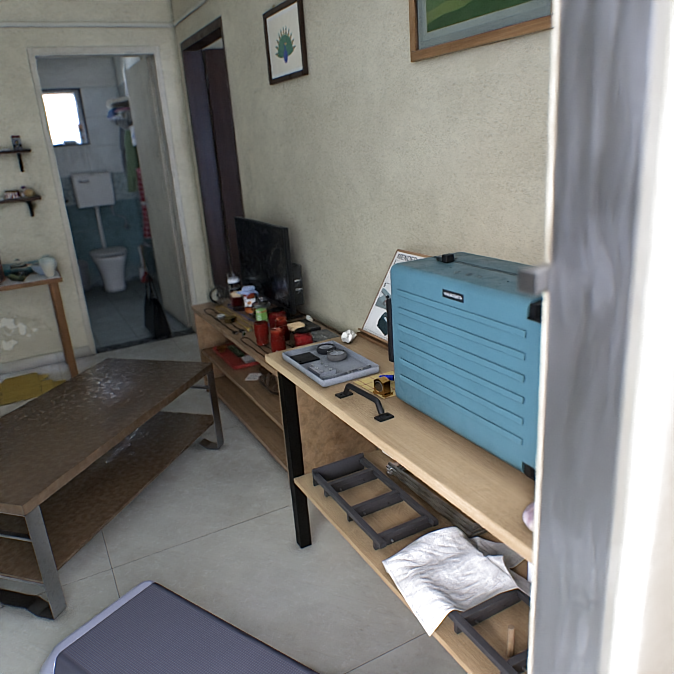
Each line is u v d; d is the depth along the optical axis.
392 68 2.074
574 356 0.623
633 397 0.588
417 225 2.141
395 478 2.054
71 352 3.751
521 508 1.100
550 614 0.744
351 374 1.733
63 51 3.956
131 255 7.026
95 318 5.542
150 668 1.491
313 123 2.678
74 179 6.413
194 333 4.862
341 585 2.005
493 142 1.723
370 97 2.232
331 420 2.597
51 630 1.902
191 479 2.719
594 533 0.650
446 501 1.904
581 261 0.590
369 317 2.112
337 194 2.619
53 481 1.919
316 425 2.567
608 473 0.615
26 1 3.791
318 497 1.979
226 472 2.756
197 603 1.973
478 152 1.787
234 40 3.294
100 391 2.625
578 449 0.645
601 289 0.576
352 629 1.821
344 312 2.802
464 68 1.763
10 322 4.214
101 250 6.485
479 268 1.336
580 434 0.638
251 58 3.138
